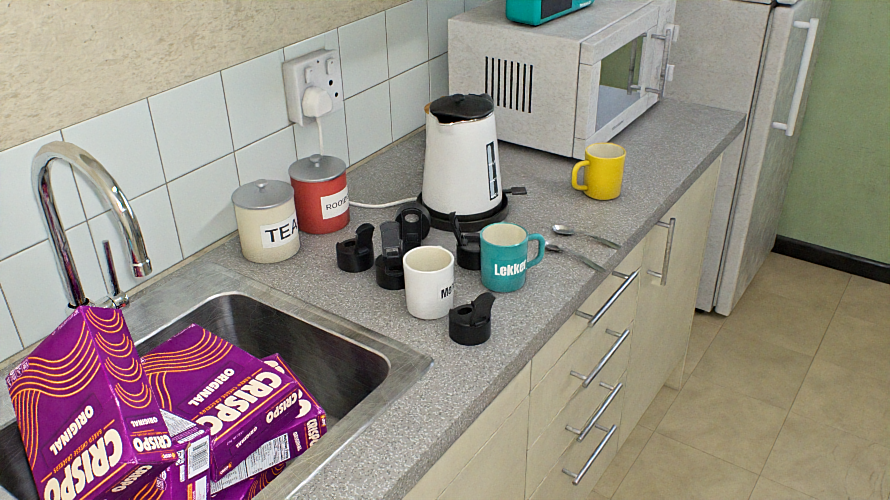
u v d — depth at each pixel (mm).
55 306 1234
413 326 1245
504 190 1547
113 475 875
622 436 2026
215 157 1415
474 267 1376
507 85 1743
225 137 1421
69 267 1128
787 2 2155
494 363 1165
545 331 1249
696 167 1714
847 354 2582
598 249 1431
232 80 1397
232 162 1453
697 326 2725
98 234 1261
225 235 1492
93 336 929
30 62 1095
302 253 1439
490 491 1363
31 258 1178
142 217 1322
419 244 1437
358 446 1028
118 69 1210
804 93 2659
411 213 1433
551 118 1716
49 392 942
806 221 3003
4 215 1124
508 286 1310
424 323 1252
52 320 1237
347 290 1334
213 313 1333
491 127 1441
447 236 1481
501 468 1375
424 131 1906
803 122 2848
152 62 1255
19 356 1211
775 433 2287
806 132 2858
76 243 1233
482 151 1439
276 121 1515
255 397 1064
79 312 941
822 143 2843
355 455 1015
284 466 1215
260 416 1052
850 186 2853
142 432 896
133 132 1260
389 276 1318
